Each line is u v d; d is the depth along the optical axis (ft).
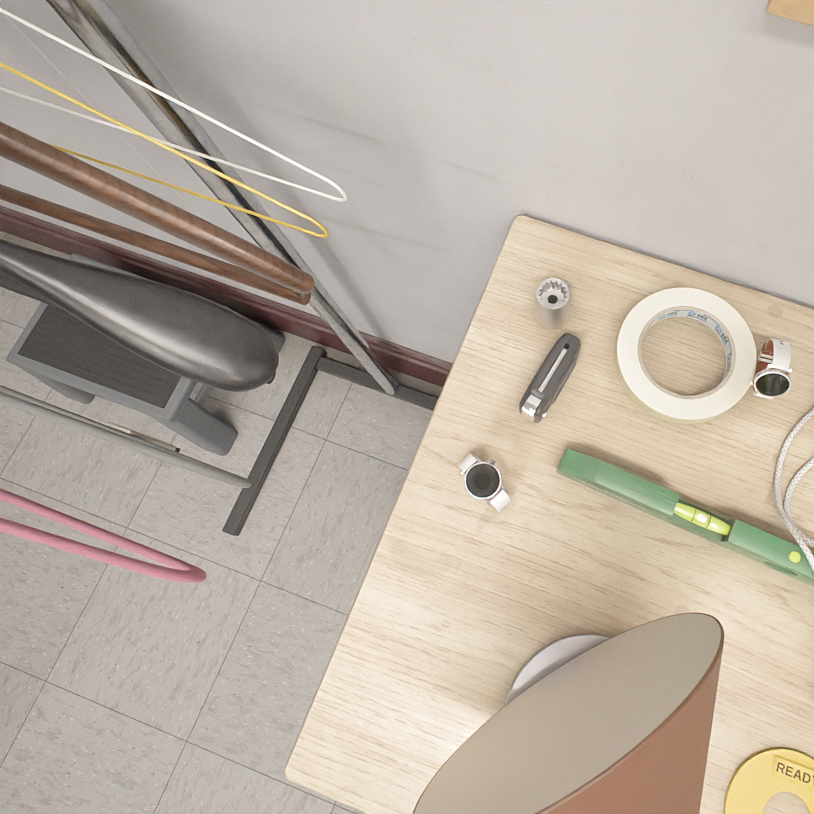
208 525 4.420
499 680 1.614
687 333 1.884
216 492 4.485
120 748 4.026
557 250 1.960
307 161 2.215
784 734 1.582
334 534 4.407
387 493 4.489
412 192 2.157
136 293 1.223
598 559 1.699
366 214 2.455
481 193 2.003
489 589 1.676
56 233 4.474
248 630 4.228
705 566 1.696
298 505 4.462
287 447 4.579
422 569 1.690
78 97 2.383
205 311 1.273
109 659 4.173
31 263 1.161
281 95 1.880
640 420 1.808
